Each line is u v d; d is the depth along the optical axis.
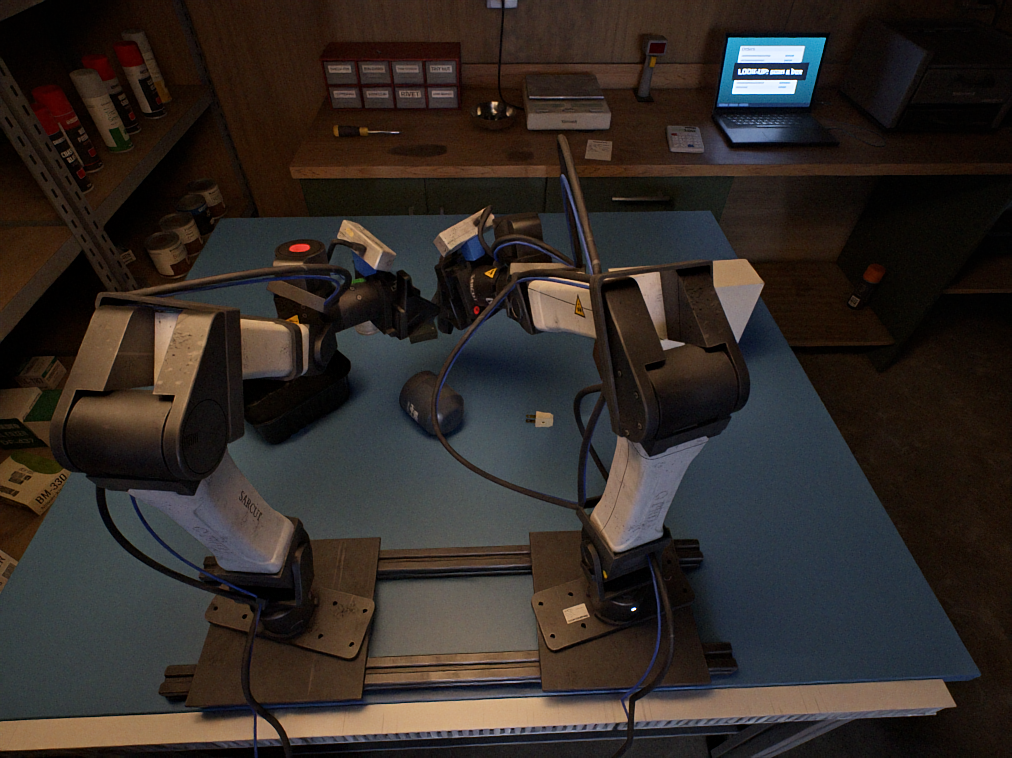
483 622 0.703
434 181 1.595
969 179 1.839
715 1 1.801
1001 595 1.646
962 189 1.867
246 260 1.246
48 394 1.323
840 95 1.941
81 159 1.422
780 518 0.807
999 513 1.836
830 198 2.313
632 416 0.405
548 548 0.734
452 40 1.864
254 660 0.637
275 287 0.613
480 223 0.670
